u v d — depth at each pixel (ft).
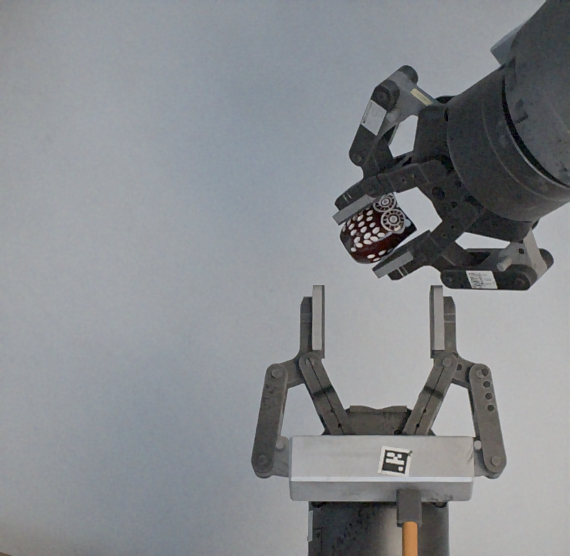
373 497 2.719
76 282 3.696
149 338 3.679
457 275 2.948
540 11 2.513
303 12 3.759
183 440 3.653
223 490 3.639
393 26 3.752
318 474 2.675
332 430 2.926
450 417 3.650
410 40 3.748
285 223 3.704
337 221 3.076
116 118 3.737
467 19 3.752
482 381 2.958
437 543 2.848
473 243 3.694
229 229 3.705
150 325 3.683
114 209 3.713
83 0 3.769
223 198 3.713
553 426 3.645
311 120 3.730
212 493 3.639
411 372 3.663
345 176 3.715
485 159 2.648
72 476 3.647
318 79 3.741
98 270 3.698
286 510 3.632
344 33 3.752
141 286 3.693
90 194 3.718
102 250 3.703
